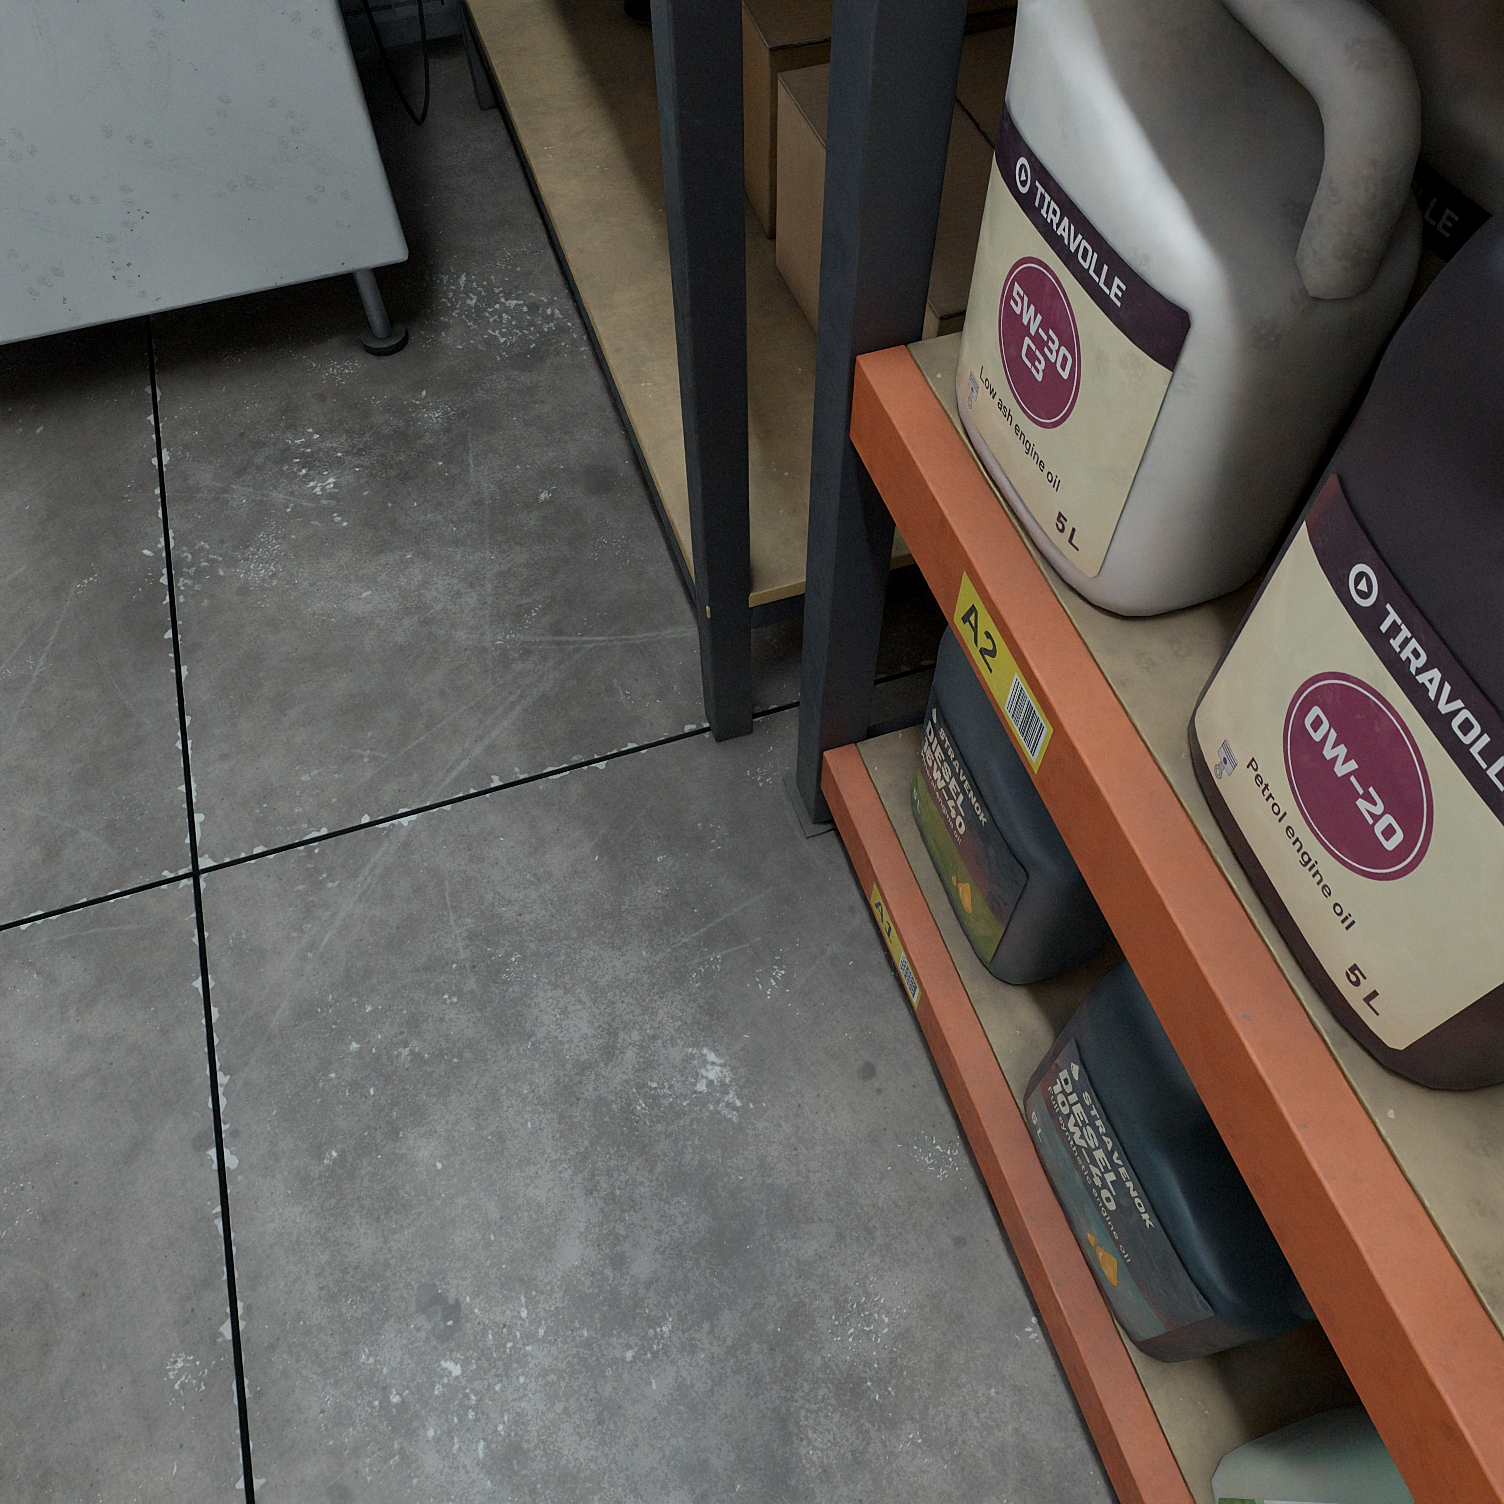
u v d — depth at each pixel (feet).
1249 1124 1.500
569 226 4.163
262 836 3.697
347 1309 2.977
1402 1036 1.351
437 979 3.440
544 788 3.778
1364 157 1.209
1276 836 1.458
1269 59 1.385
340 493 4.476
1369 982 1.359
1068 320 1.566
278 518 4.411
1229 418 1.449
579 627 4.123
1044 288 1.600
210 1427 2.842
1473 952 1.190
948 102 1.782
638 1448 2.810
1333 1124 1.403
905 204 1.907
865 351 2.139
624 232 4.141
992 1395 2.861
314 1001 3.408
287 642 4.101
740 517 2.992
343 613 4.167
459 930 3.521
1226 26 1.357
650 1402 2.860
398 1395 2.874
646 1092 3.259
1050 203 1.525
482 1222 3.083
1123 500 1.614
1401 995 1.318
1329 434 1.556
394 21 5.896
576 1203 3.106
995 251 1.711
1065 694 1.736
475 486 4.488
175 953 3.492
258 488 4.494
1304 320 1.341
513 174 5.558
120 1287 3.010
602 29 4.866
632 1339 2.934
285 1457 2.808
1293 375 1.407
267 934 3.521
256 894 3.591
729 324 2.484
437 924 3.532
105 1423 2.849
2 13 3.434
